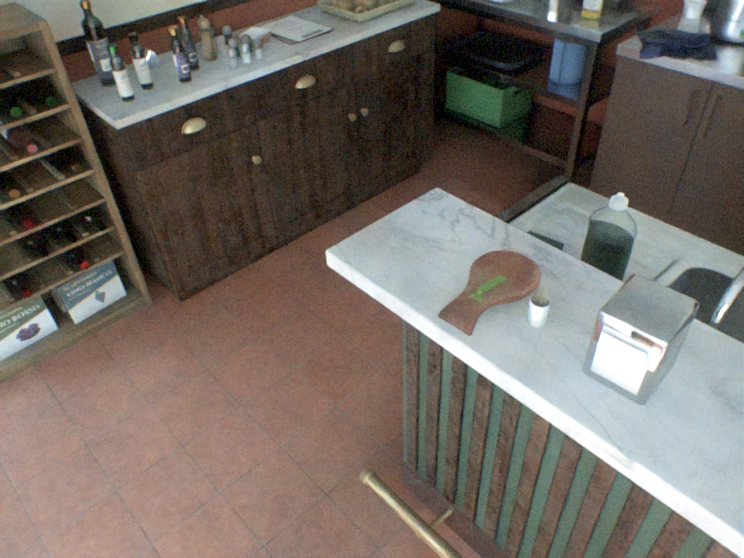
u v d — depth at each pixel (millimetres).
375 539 1871
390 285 1102
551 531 1429
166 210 2382
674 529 1106
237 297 2739
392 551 1841
